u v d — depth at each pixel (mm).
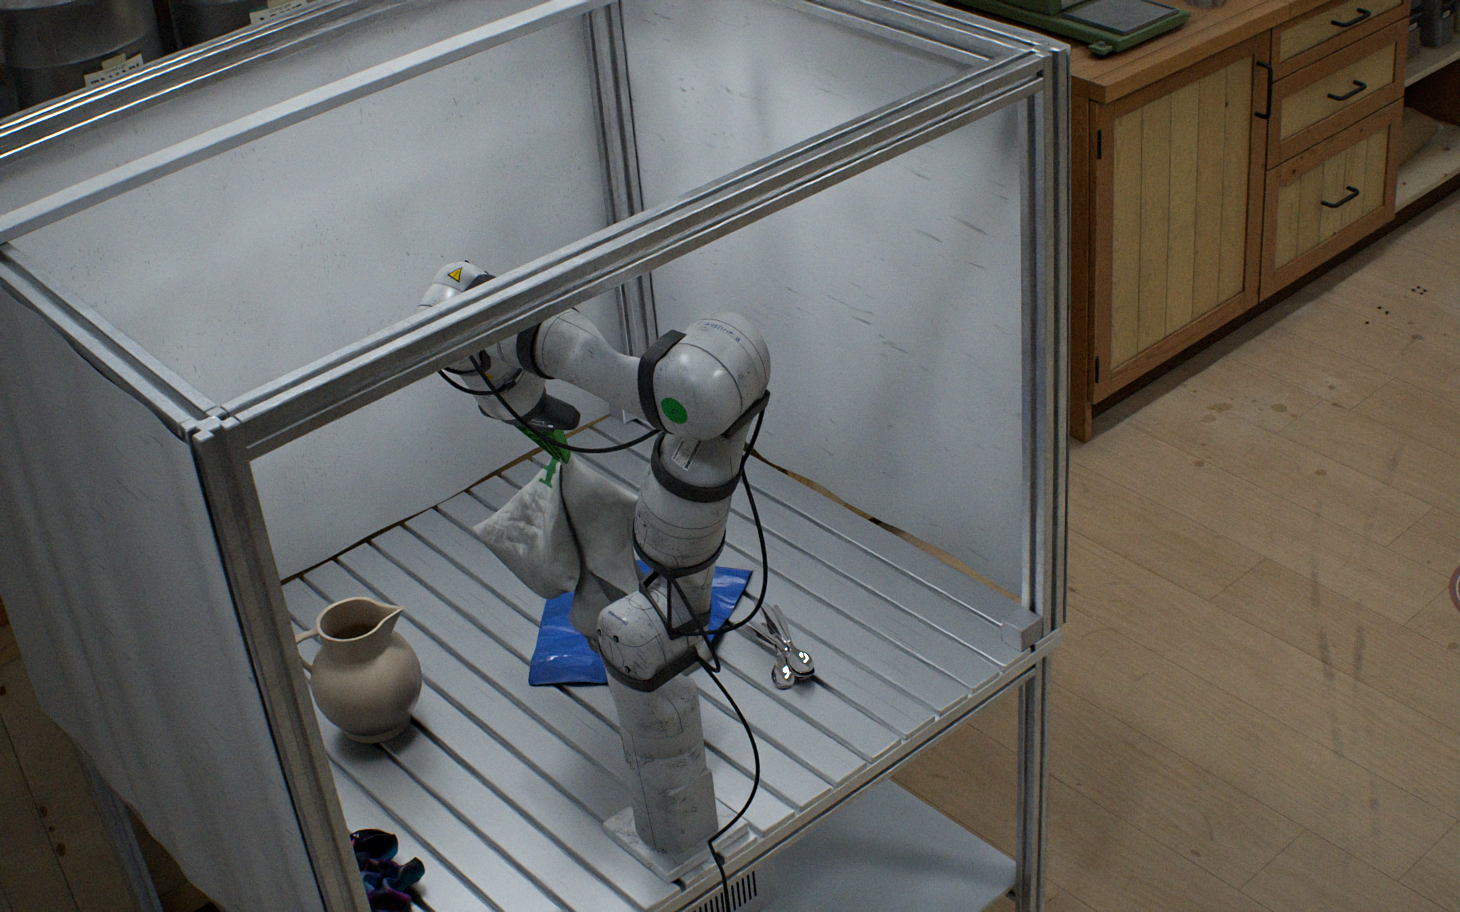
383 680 2395
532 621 2666
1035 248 2252
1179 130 3981
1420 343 4426
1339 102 4376
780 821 2286
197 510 1600
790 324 2760
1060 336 2308
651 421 1803
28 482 2090
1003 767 3354
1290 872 3070
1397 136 4607
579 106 2818
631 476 2931
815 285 2677
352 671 2388
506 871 2245
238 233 2513
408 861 2269
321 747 1765
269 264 2563
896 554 2713
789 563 2716
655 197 2891
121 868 2715
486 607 2683
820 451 2836
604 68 2766
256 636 1669
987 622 2582
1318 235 4521
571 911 2191
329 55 2509
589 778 2373
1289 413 4220
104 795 2623
